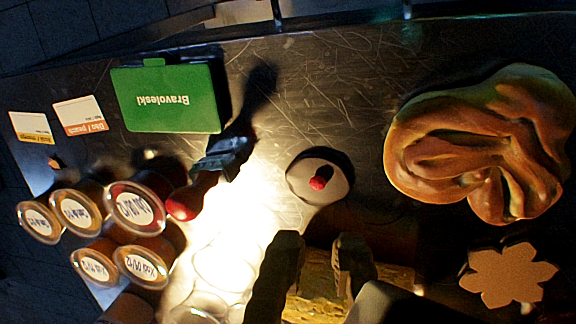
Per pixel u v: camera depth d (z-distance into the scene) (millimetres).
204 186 366
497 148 275
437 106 286
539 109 254
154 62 362
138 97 386
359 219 399
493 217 303
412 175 305
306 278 373
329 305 363
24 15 1392
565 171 288
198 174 382
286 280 207
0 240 2374
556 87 256
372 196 380
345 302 360
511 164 280
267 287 191
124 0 1239
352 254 223
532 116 257
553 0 330
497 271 369
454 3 378
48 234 526
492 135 274
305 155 374
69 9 1318
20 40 1460
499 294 383
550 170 273
